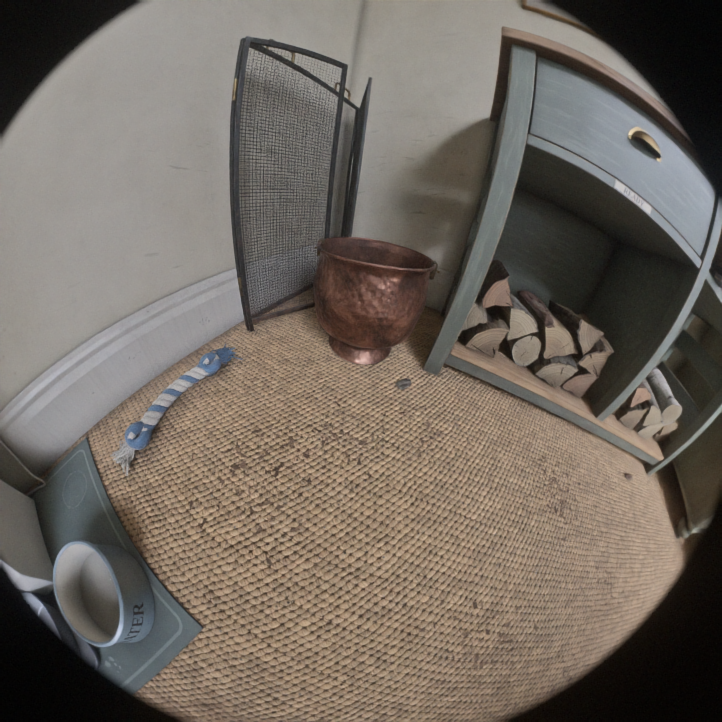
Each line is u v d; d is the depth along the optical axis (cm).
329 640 11.6
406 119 48.3
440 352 48.5
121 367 31.7
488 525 24.3
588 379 33.4
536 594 12.1
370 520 26.1
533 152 19.0
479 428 40.5
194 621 9.6
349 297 37.9
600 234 33.1
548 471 30.8
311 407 41.7
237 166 31.3
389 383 49.2
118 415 30.5
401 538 23.9
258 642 9.9
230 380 44.2
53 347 17.2
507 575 16.7
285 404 41.5
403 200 68.1
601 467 28.3
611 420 30.2
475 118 37.7
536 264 52.5
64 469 16.3
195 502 23.7
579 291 46.6
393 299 37.1
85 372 23.8
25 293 9.8
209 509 23.5
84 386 23.8
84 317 22.4
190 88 16.2
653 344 16.7
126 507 18.5
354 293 37.2
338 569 20.1
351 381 48.5
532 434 39.0
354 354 53.0
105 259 22.9
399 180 64.2
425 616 14.1
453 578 18.3
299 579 18.4
